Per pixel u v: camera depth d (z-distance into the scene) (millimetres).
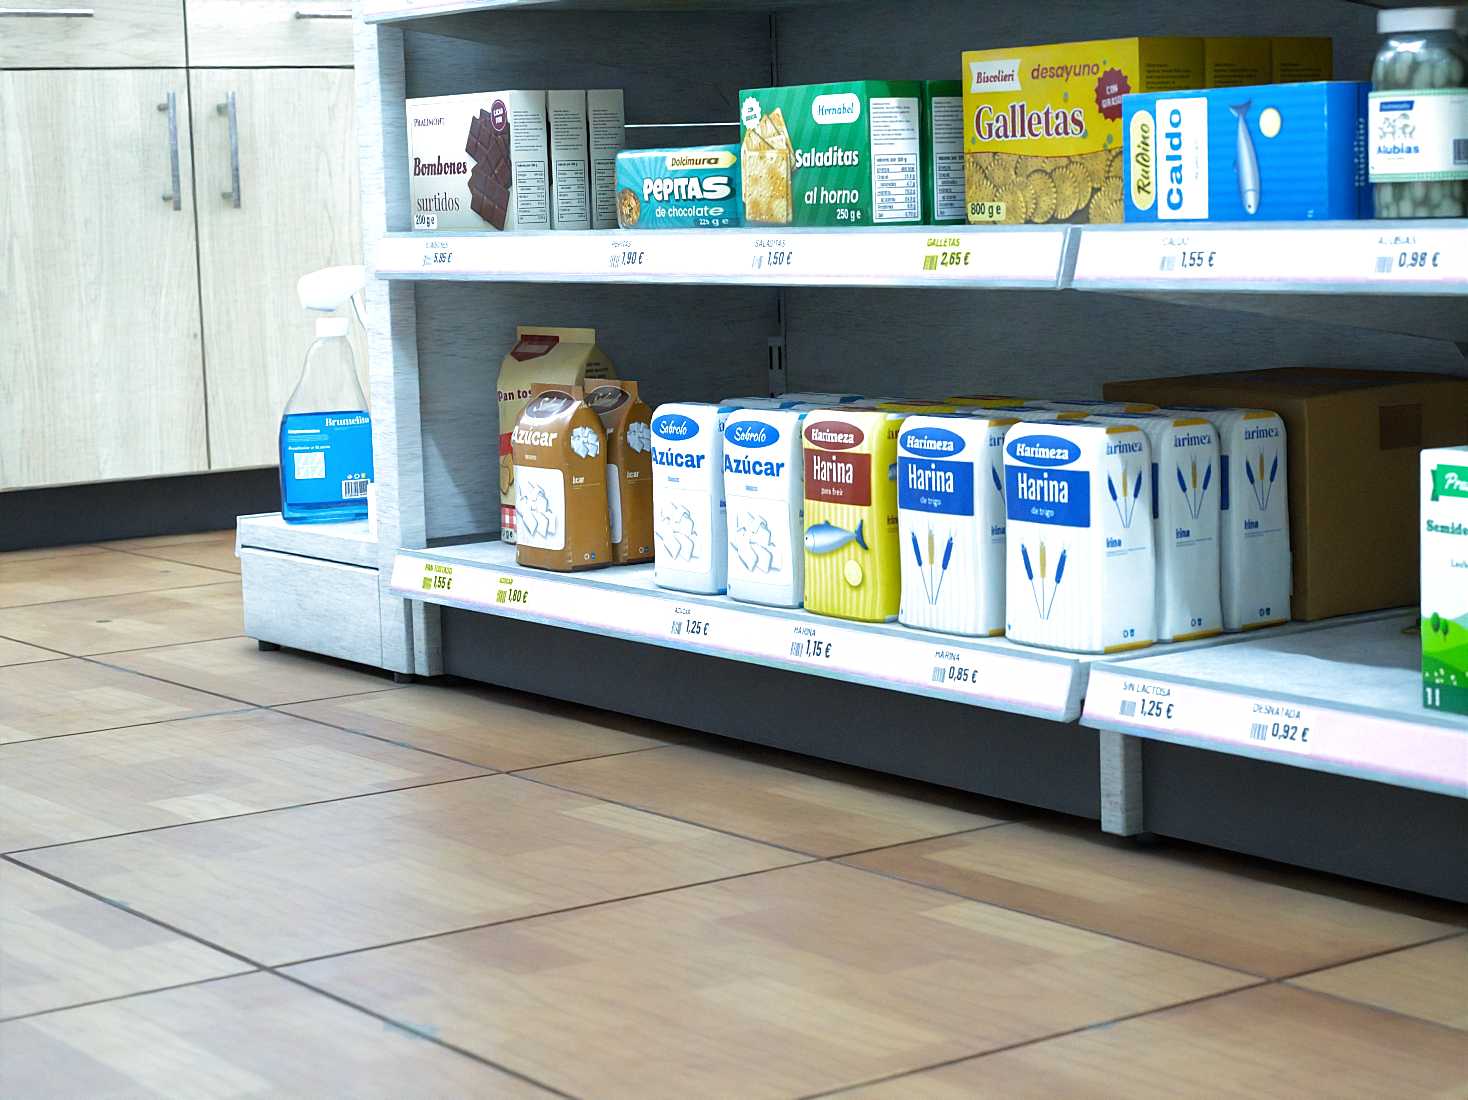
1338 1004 1762
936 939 1943
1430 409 2369
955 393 2982
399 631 3008
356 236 4522
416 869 2193
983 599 2279
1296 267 1928
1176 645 2217
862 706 2436
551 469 2745
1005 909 2016
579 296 3057
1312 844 2039
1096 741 2208
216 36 4364
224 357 4411
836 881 2112
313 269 4484
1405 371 2486
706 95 3203
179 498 4452
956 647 2257
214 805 2450
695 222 2535
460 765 2586
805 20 3122
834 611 2410
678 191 2544
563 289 3045
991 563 2278
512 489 2963
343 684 3033
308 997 1853
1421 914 1965
